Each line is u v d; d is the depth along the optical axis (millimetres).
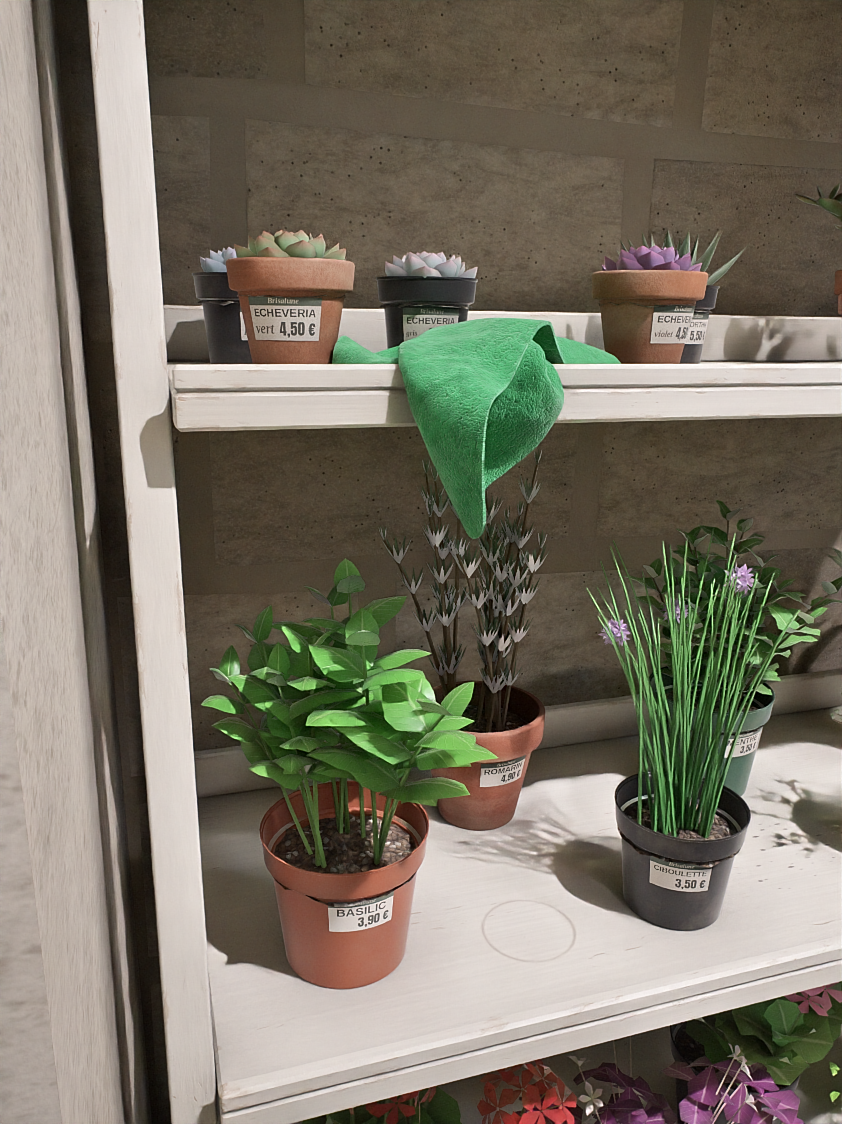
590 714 846
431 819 720
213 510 727
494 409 434
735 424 860
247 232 680
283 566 758
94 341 667
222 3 634
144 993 825
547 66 716
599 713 849
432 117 700
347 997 531
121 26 400
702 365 482
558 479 817
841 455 909
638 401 474
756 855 679
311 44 659
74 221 642
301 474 741
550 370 451
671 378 476
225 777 747
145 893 798
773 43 769
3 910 236
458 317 596
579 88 728
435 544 625
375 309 685
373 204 701
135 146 407
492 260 742
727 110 772
